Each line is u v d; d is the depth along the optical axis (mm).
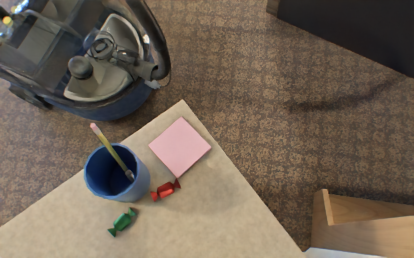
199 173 604
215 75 1463
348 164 1333
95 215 592
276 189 1319
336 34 1402
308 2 1323
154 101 1442
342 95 1413
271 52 1481
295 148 1360
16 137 1425
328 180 1320
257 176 1336
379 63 1424
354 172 1324
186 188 598
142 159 616
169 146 610
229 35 1514
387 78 1425
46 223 592
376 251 699
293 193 1312
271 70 1458
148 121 1419
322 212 1149
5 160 1399
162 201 594
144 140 625
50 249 580
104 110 1226
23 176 1377
